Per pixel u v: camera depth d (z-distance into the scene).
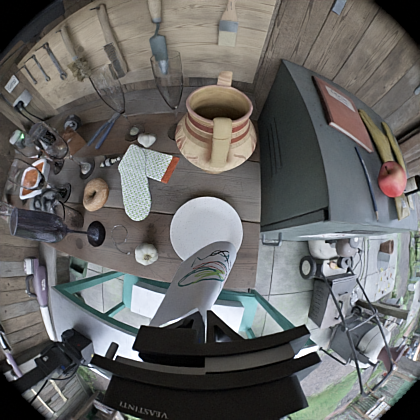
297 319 1.035
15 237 0.415
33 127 0.312
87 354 0.205
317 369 0.864
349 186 0.177
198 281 0.136
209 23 0.171
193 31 0.196
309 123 0.211
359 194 0.176
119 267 0.295
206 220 0.319
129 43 0.199
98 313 0.306
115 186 0.331
